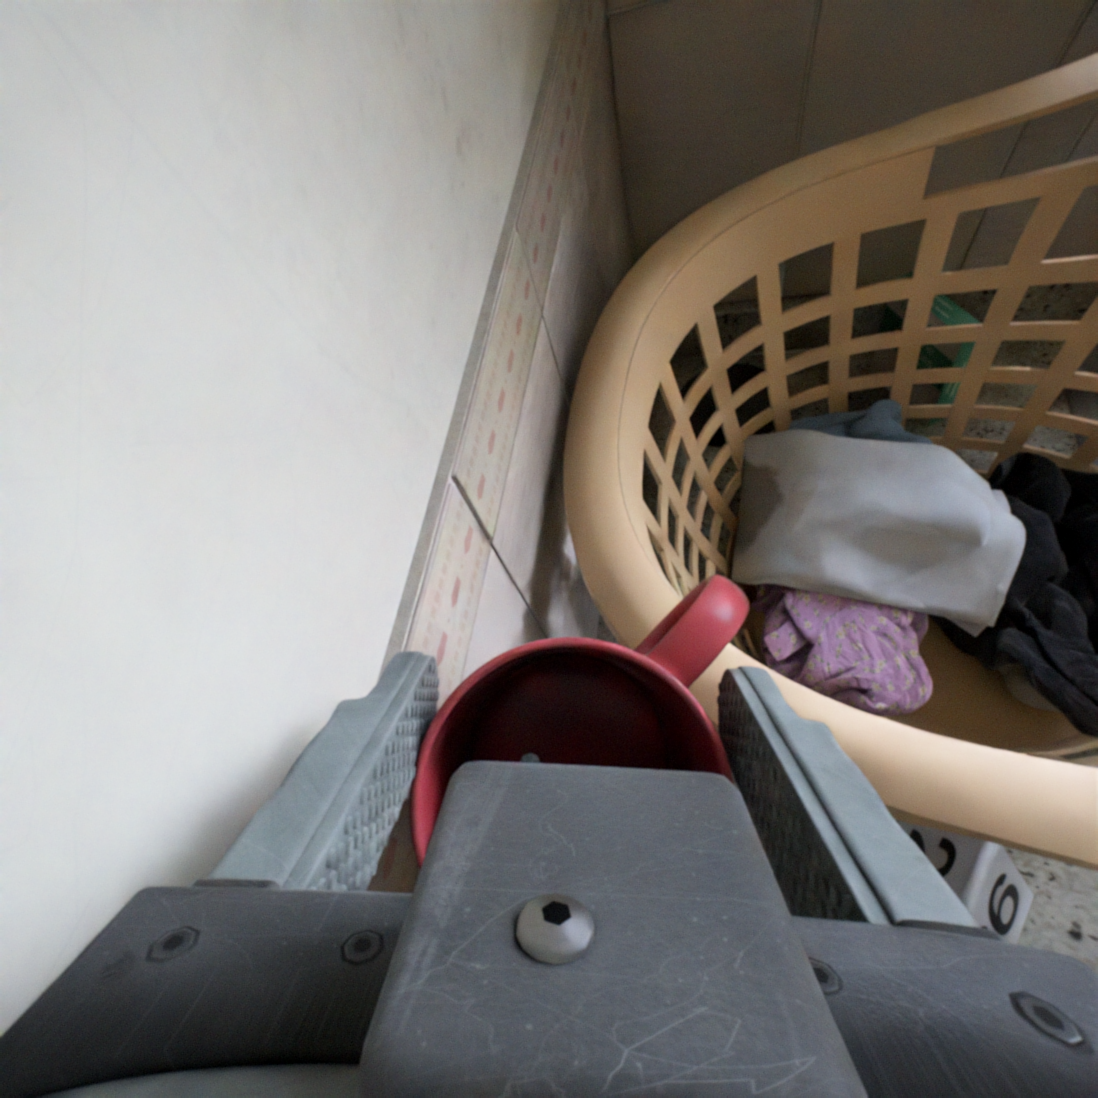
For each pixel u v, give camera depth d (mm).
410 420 249
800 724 152
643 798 68
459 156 287
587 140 474
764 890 57
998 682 529
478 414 291
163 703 146
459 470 273
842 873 107
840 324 532
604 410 398
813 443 537
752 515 553
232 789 167
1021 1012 75
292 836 110
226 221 161
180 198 149
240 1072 65
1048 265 484
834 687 484
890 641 482
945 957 79
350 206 210
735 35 515
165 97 147
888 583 495
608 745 259
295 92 186
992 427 639
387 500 234
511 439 334
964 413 570
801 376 719
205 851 160
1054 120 549
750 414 704
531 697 262
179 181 149
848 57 520
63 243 126
